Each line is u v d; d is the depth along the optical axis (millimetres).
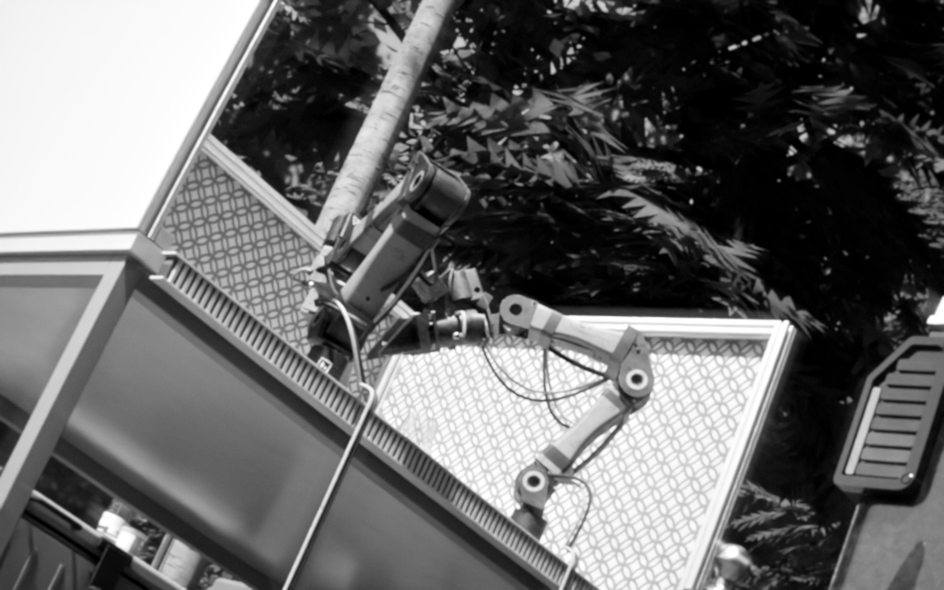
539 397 3864
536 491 3040
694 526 3398
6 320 2922
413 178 2712
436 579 3307
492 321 3182
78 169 2581
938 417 2131
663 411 3617
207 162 3828
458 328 3164
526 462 3777
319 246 4031
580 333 3169
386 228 2813
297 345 4019
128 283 2383
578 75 11956
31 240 2563
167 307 2431
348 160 8088
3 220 2646
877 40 9897
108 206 2459
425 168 2688
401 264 2722
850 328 9944
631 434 3636
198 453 3177
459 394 4028
